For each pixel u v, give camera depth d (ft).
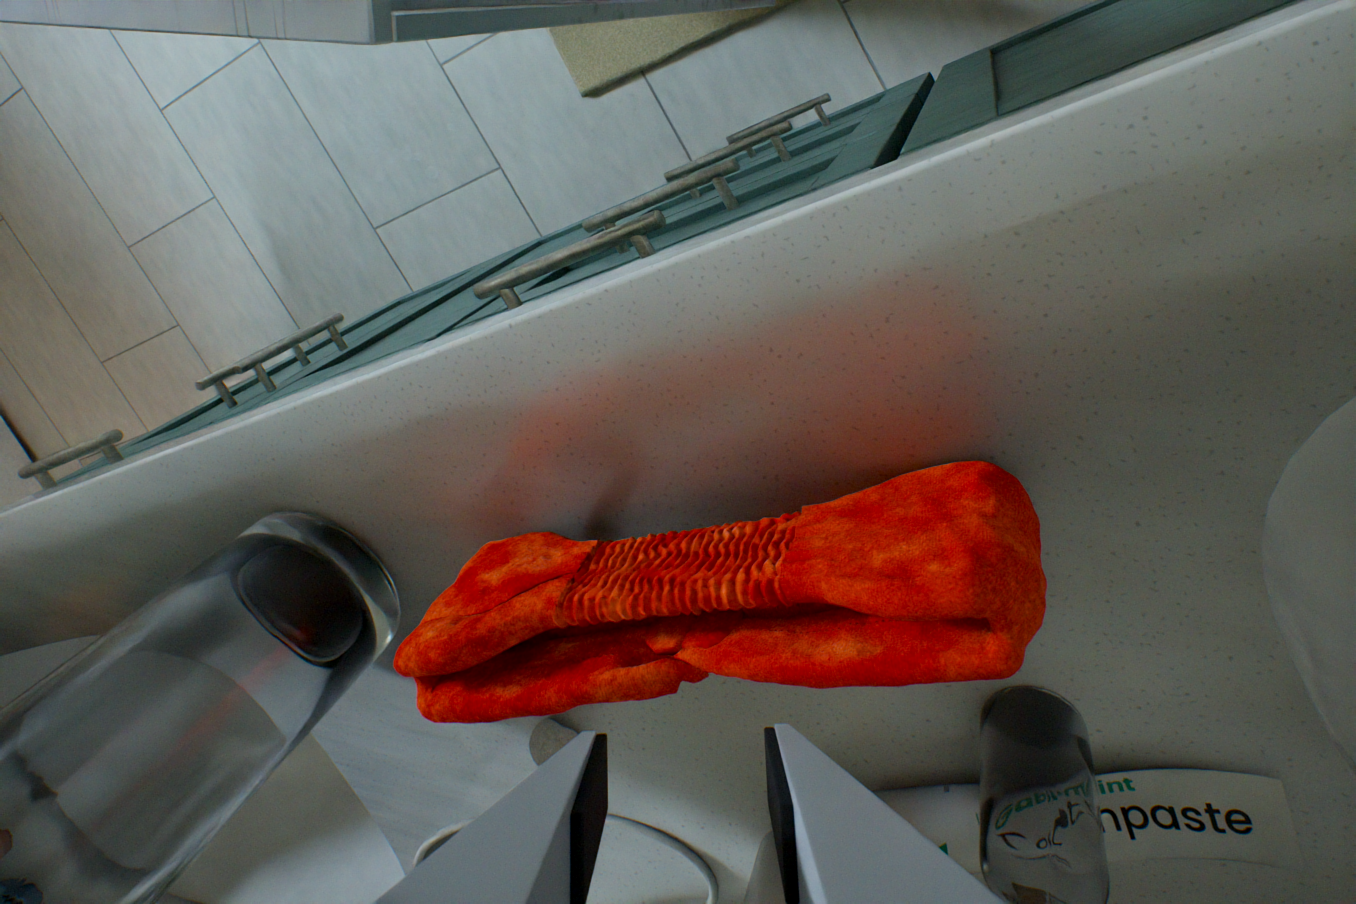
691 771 1.292
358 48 4.490
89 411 6.272
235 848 2.333
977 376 0.944
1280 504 1.358
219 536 1.484
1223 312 0.841
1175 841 1.035
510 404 1.171
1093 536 0.960
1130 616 0.977
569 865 0.380
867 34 3.646
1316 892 1.014
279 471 1.375
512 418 1.178
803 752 0.438
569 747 0.459
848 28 3.663
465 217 4.612
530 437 1.179
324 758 2.526
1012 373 0.930
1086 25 2.499
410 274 4.860
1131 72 0.853
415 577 1.351
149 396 5.984
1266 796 0.969
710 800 1.300
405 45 4.392
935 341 0.947
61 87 5.293
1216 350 0.854
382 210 4.779
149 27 1.360
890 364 0.973
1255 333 0.837
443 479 1.259
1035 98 1.442
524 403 1.163
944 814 1.071
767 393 1.036
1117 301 0.870
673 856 1.370
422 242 4.759
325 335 5.231
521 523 1.237
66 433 6.457
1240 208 0.806
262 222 5.102
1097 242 0.859
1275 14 0.808
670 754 1.295
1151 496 0.924
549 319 1.105
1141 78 0.804
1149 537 0.939
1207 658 0.963
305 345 5.315
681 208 2.337
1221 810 0.995
